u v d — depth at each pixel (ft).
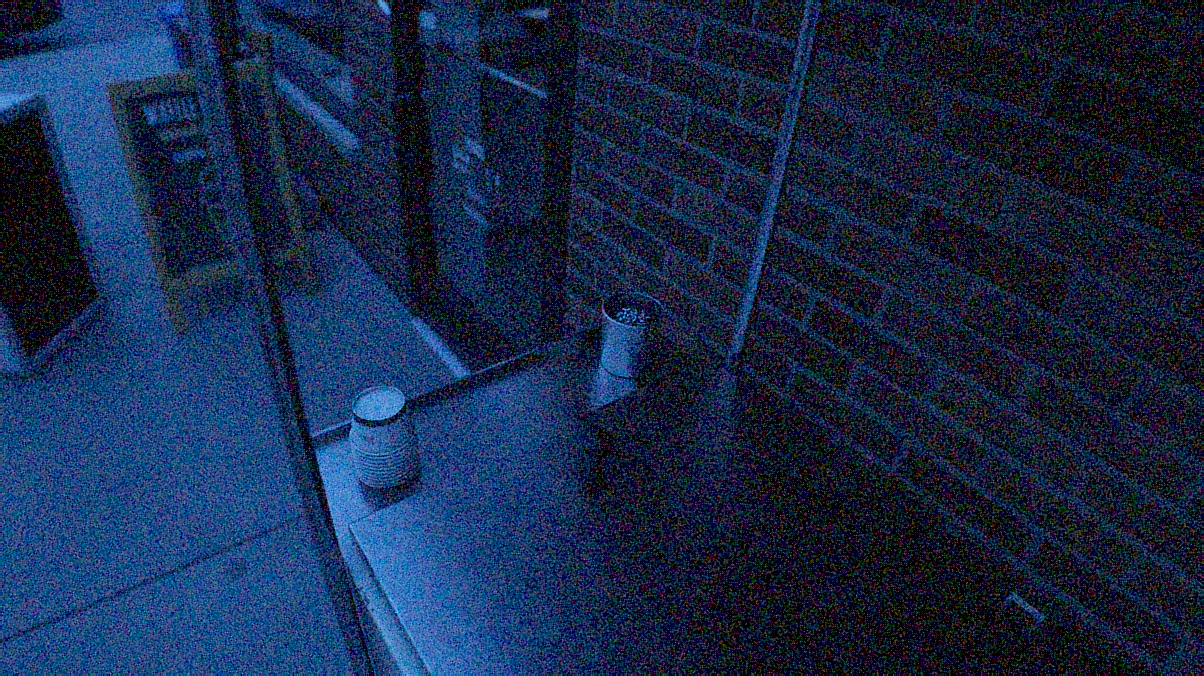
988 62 2.305
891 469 3.196
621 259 4.494
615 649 2.000
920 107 2.574
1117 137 2.029
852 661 2.002
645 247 4.248
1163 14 1.811
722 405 2.995
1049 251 2.329
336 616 2.355
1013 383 2.575
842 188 2.978
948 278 2.685
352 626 2.400
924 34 2.463
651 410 2.932
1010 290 2.485
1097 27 1.977
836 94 2.862
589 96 4.281
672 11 3.494
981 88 2.354
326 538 2.108
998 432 2.681
